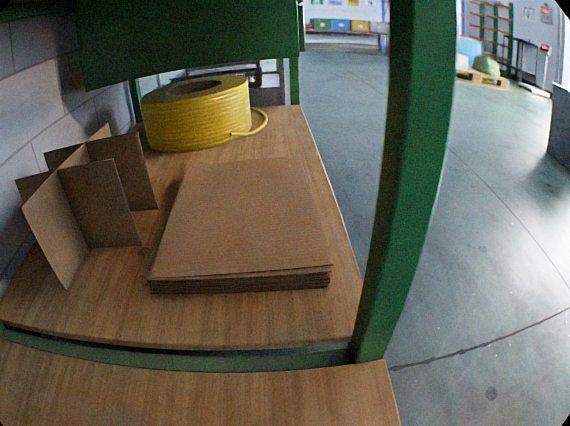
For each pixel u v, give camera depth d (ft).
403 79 0.591
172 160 2.937
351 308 1.452
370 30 15.251
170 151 3.063
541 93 10.356
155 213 2.196
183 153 3.055
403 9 0.503
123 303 1.505
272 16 2.182
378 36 16.571
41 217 1.377
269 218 1.861
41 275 1.656
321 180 2.453
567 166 3.918
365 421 0.978
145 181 2.093
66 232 1.631
